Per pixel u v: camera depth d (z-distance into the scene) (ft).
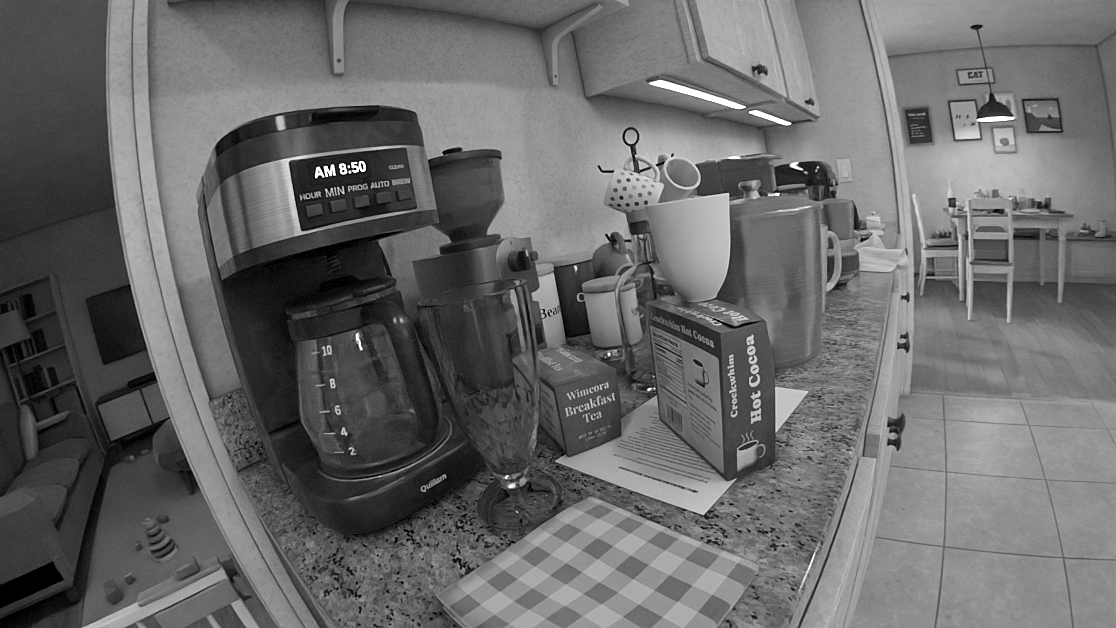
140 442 11.350
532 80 3.066
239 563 1.726
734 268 1.738
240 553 1.712
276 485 1.558
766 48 3.967
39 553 3.584
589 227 3.567
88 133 5.964
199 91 1.536
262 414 1.406
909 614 2.918
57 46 3.188
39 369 8.863
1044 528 2.888
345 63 2.061
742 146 6.178
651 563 0.873
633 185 2.703
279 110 1.841
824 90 6.108
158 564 5.207
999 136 10.224
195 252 1.619
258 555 1.777
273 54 1.770
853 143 6.095
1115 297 6.863
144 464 9.384
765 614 0.714
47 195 7.362
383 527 1.232
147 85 1.316
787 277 1.664
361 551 1.125
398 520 1.221
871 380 1.497
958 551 3.294
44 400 8.963
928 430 5.443
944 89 11.120
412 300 2.467
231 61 1.622
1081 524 2.593
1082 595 1.931
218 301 1.430
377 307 1.141
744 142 6.254
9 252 8.185
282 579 1.835
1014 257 10.252
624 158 3.911
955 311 9.520
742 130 6.215
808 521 0.923
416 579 0.998
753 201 1.708
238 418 1.725
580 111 3.461
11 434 5.658
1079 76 7.220
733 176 3.737
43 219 8.637
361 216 1.104
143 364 12.273
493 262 1.951
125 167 1.321
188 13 1.410
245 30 1.640
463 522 1.214
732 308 1.216
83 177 7.761
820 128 6.378
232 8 1.565
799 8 5.832
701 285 1.308
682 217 1.236
